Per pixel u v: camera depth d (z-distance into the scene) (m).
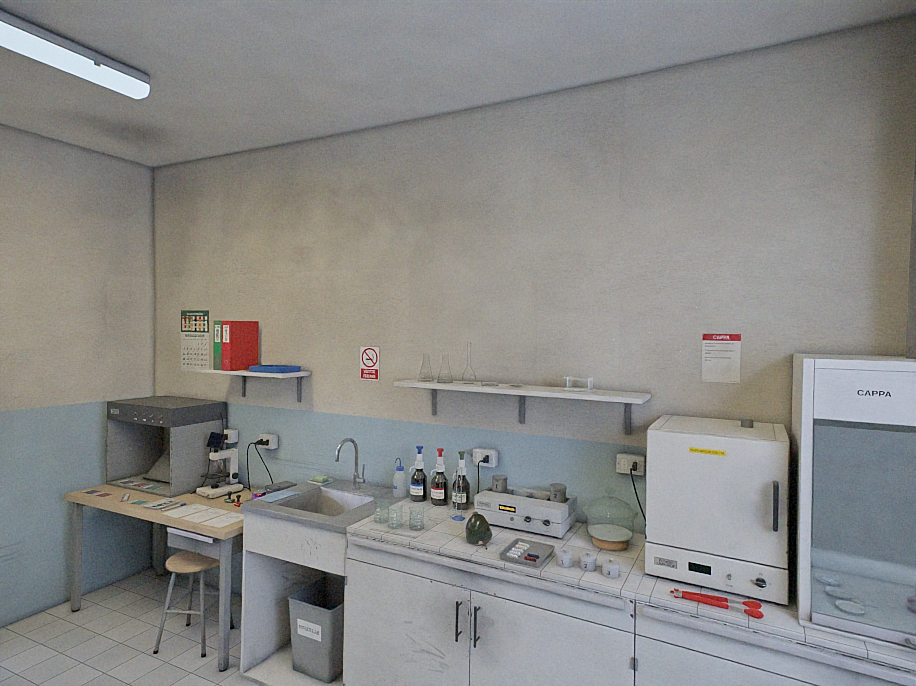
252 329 3.616
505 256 2.868
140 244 4.109
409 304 3.149
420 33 2.222
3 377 3.409
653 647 1.956
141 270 4.118
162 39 2.326
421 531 2.545
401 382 2.879
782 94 2.293
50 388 3.624
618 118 2.594
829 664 1.722
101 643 3.266
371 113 3.038
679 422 2.278
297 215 3.532
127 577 4.094
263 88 2.757
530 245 2.803
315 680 2.885
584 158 2.670
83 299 3.780
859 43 2.179
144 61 2.522
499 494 2.674
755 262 2.342
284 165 3.575
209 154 3.826
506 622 2.215
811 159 2.249
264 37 2.282
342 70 2.547
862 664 1.666
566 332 2.723
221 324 3.504
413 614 2.420
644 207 2.545
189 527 3.054
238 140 3.525
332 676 2.866
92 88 2.827
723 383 2.404
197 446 3.654
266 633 3.073
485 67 2.494
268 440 3.597
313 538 2.708
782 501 1.907
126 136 3.515
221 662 2.987
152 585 3.967
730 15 2.093
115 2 2.081
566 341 2.723
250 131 3.359
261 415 3.708
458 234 2.995
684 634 1.909
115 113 3.144
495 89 2.716
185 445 3.579
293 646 2.955
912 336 1.910
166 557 4.177
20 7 2.144
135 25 2.229
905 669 1.641
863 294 2.178
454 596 2.323
